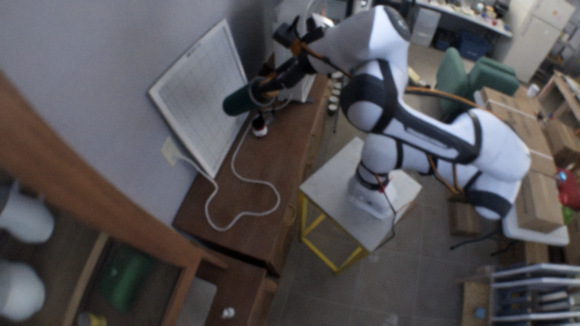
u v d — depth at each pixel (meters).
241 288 0.763
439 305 1.368
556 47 2.723
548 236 0.897
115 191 0.255
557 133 1.401
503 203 0.405
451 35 3.280
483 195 0.440
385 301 1.419
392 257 1.597
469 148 0.339
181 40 0.694
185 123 0.794
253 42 1.237
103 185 0.234
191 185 0.983
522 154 0.338
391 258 1.593
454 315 1.311
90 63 0.402
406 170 2.021
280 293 1.466
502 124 0.353
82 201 0.204
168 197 0.840
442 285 1.450
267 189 0.979
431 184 1.939
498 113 1.351
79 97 0.399
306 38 0.420
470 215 1.627
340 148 2.152
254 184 0.991
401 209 0.884
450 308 1.345
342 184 0.949
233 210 0.923
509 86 1.677
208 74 0.861
